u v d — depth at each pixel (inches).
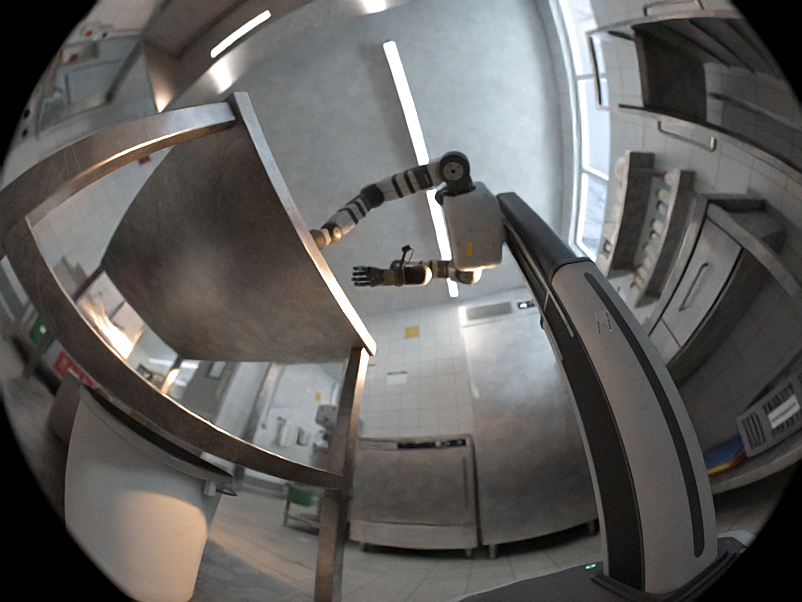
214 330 24.81
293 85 62.04
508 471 40.37
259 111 66.89
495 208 25.43
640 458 5.69
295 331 23.42
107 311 39.78
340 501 12.59
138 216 13.34
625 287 58.50
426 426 83.04
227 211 14.33
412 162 85.09
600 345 10.87
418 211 98.91
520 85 61.86
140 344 216.57
